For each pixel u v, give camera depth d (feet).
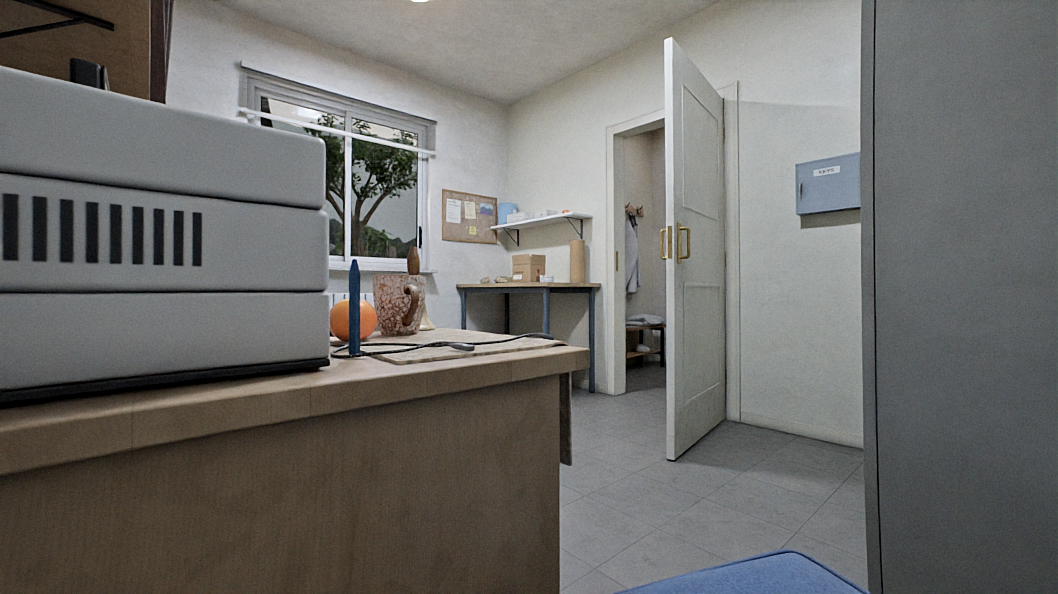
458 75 12.639
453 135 13.419
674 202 6.984
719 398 8.865
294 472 1.245
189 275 1.195
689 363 7.472
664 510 5.380
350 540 1.346
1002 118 2.253
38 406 1.011
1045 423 2.147
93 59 3.286
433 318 12.914
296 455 1.249
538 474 1.872
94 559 0.985
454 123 13.445
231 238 1.259
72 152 1.057
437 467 1.551
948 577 2.392
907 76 2.518
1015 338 2.212
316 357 1.411
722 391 9.036
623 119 11.256
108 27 2.856
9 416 0.937
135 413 0.977
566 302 12.723
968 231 2.330
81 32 2.956
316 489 1.283
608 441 7.882
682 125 7.294
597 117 11.902
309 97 10.821
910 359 2.493
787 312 8.355
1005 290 2.235
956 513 2.364
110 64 3.349
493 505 1.712
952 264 2.371
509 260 14.696
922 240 2.459
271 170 1.329
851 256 7.605
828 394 7.844
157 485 1.051
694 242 7.722
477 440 1.666
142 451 1.033
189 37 9.171
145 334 1.135
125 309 1.111
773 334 8.539
